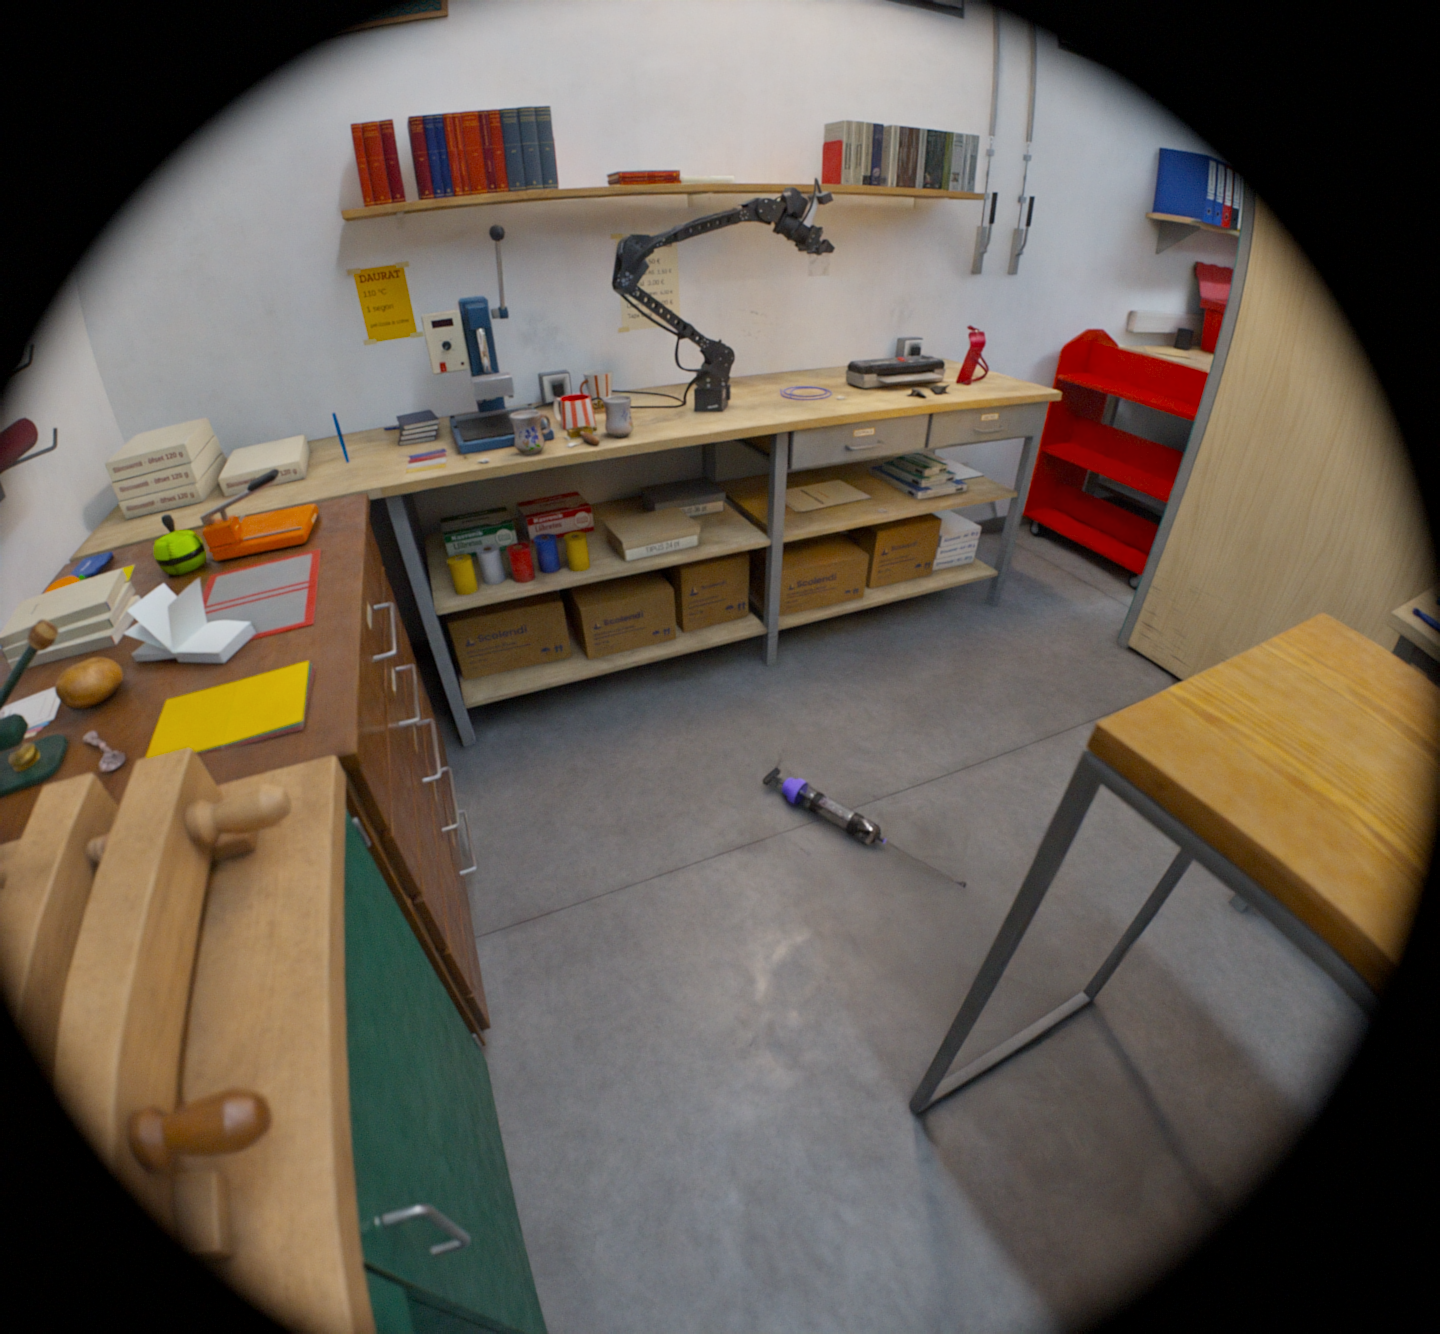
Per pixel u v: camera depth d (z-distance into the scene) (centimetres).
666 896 162.8
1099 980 129.3
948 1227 103.5
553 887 165.9
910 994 139.9
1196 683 65.3
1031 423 220.7
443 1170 68.9
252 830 57.9
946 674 233.4
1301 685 64.4
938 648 246.8
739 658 245.7
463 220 178.8
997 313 261.7
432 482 158.6
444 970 107.4
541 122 156.5
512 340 203.4
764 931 154.0
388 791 97.2
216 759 76.6
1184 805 54.3
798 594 235.5
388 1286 42.6
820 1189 110.2
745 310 225.2
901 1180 110.5
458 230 179.8
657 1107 123.2
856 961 146.9
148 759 58.7
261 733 79.8
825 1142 116.8
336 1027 49.6
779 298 226.9
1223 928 146.1
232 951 53.2
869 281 234.8
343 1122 44.3
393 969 77.2
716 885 164.9
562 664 218.0
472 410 211.0
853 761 199.2
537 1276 99.8
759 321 229.2
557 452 168.7
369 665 107.0
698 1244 103.8
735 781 194.0
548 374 205.0
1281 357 160.7
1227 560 196.2
